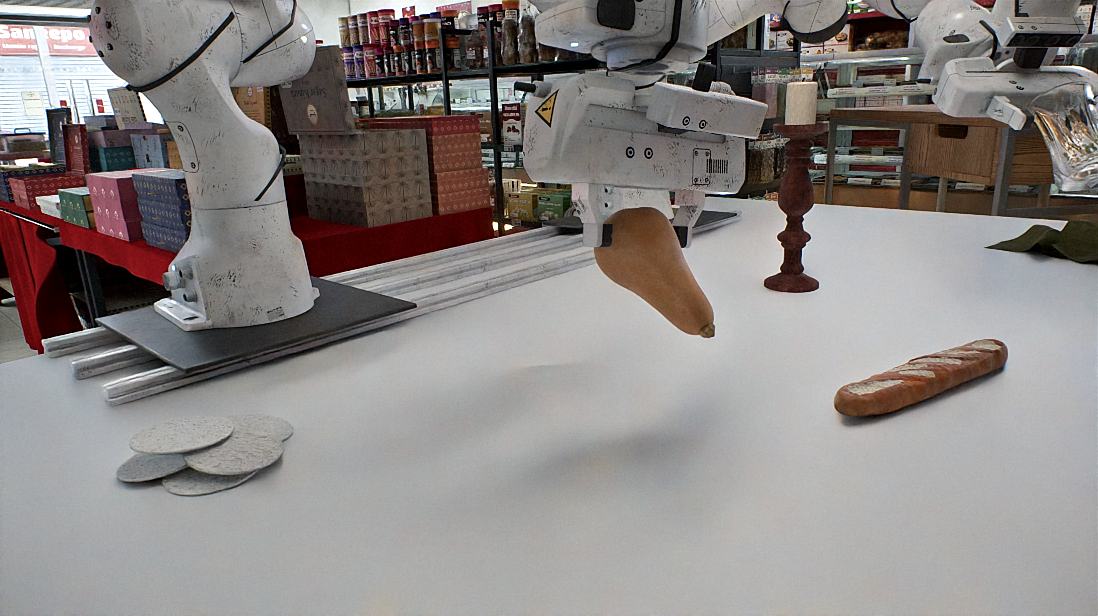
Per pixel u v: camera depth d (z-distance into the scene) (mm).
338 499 521
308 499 523
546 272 1142
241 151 823
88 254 2549
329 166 2178
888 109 2455
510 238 1385
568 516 488
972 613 384
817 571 422
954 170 2044
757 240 1359
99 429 655
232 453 565
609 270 555
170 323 884
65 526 501
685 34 508
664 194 1458
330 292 1001
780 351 779
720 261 1203
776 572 423
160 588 431
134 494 540
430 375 752
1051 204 3504
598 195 524
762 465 544
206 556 461
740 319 894
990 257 1154
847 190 4175
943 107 867
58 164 3418
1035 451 548
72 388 757
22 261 3092
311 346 852
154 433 583
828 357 756
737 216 1573
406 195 2185
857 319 875
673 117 468
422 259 1237
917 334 814
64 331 2793
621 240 539
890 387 616
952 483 509
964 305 912
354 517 497
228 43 791
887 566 424
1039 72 879
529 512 495
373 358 810
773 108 2675
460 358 798
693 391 684
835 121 2757
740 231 1453
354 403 689
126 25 719
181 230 1774
